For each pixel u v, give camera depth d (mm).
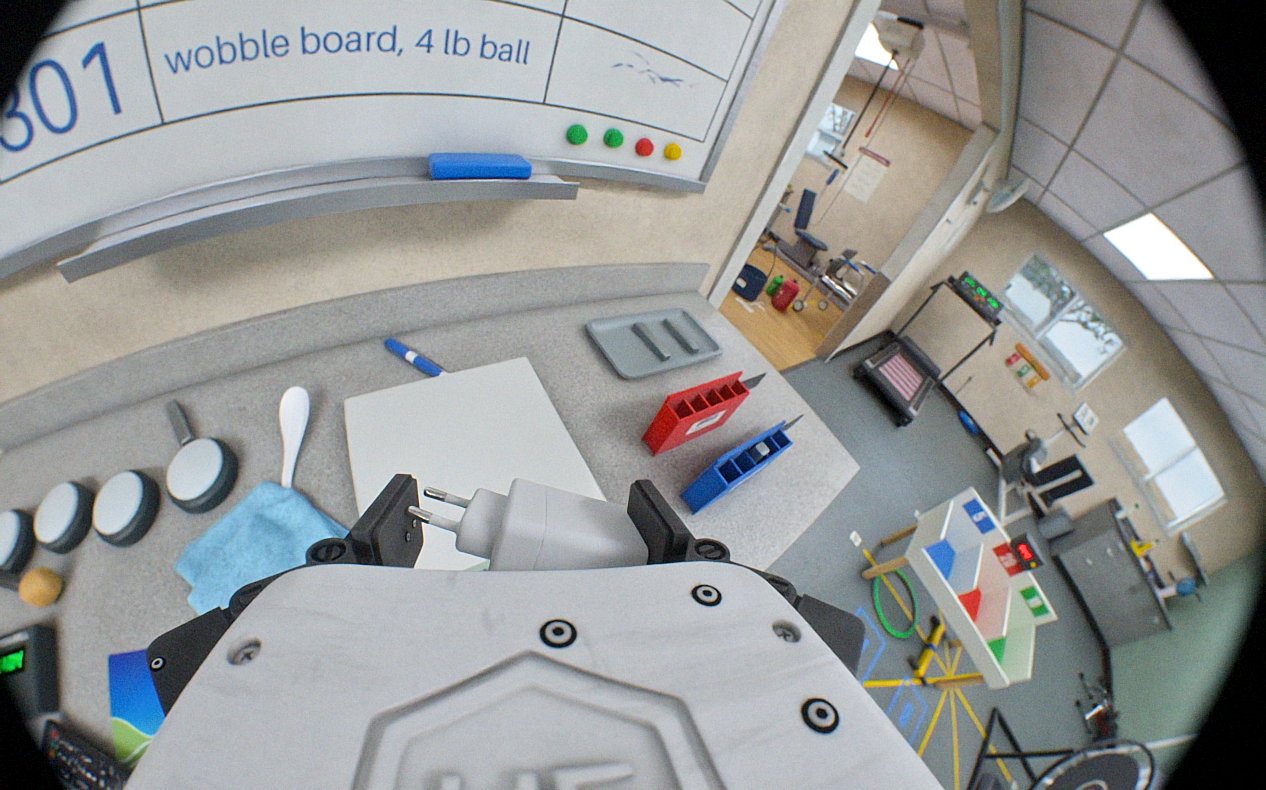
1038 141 1028
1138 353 1286
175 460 225
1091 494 1805
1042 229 1899
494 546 94
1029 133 1042
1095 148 627
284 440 319
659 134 452
